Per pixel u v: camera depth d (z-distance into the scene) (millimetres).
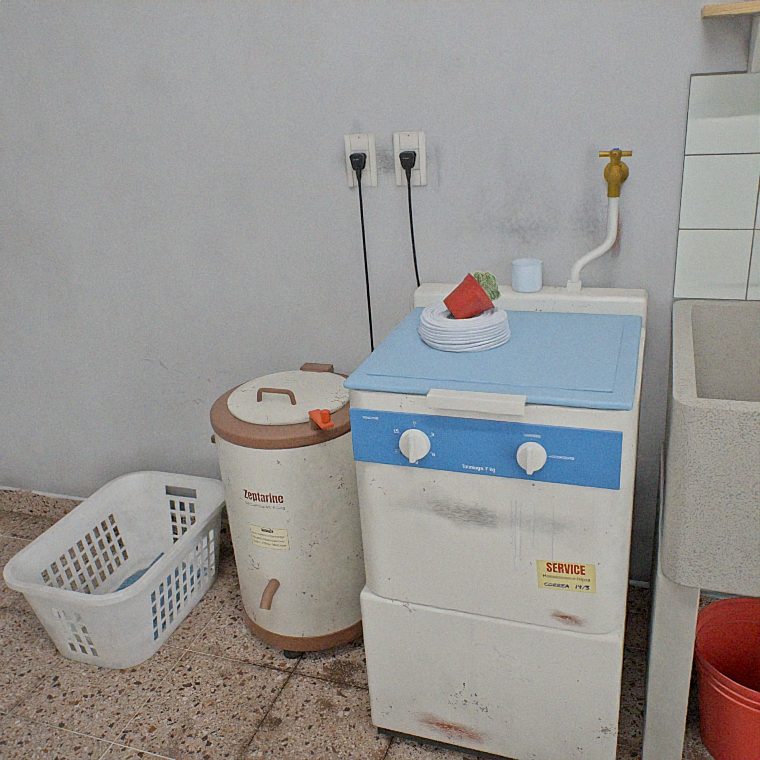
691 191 1546
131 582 2171
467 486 1311
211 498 2221
